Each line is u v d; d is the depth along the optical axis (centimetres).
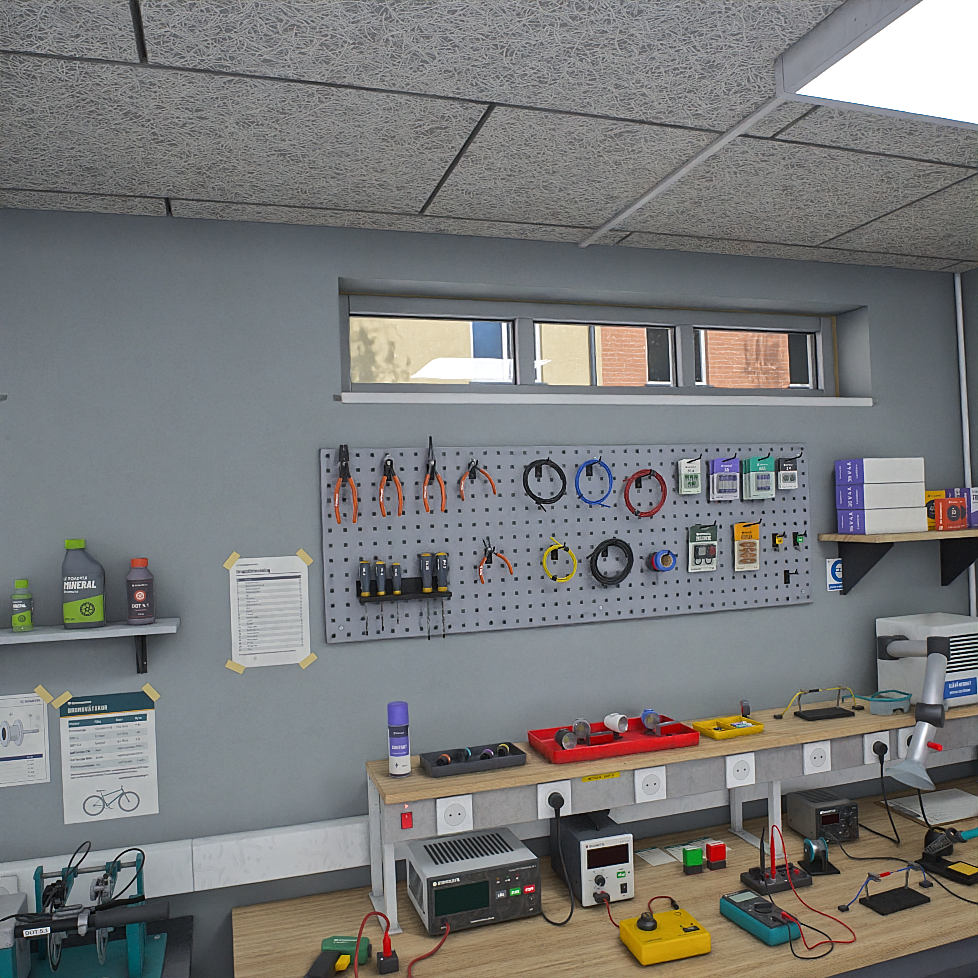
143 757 197.1
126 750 196.0
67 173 173.4
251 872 198.8
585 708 232.5
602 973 167.3
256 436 207.4
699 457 234.0
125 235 199.2
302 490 210.5
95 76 135.4
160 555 199.7
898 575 267.5
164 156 167.6
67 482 193.8
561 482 230.2
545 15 123.8
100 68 133.0
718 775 210.1
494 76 141.4
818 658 257.0
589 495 232.7
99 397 196.5
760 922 177.4
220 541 204.1
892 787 264.7
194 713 201.1
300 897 205.7
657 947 169.2
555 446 230.0
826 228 228.2
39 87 137.8
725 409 249.1
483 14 123.0
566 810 196.2
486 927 188.0
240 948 181.5
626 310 258.3
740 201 205.6
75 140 158.3
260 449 207.6
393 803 182.9
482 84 144.0
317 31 125.7
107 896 166.7
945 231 233.0
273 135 160.5
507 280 228.9
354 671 213.2
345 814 211.5
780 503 252.1
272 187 186.5
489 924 189.3
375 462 214.6
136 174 175.8
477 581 222.1
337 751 211.3
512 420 228.2
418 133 162.3
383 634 214.0
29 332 192.1
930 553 271.9
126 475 197.9
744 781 211.4
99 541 195.6
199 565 202.4
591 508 232.8
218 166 173.8
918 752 201.5
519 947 178.7
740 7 122.9
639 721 226.9
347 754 212.1
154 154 166.4
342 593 211.1
